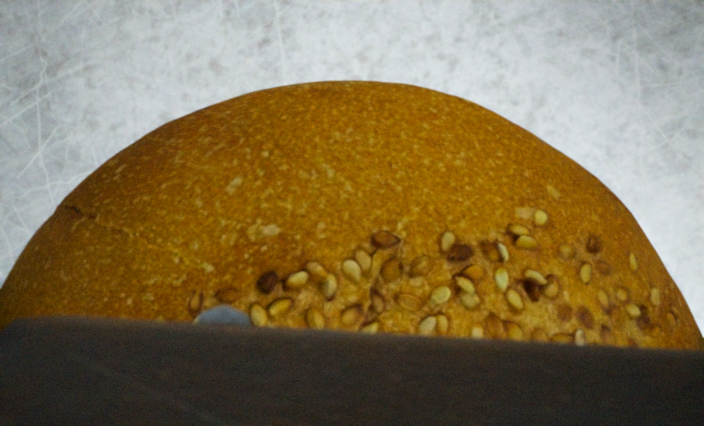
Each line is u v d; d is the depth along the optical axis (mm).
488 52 397
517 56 395
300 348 50
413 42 401
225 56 414
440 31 399
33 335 50
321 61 408
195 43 416
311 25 407
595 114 393
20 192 434
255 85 413
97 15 421
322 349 50
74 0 422
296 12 408
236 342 51
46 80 428
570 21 391
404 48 402
